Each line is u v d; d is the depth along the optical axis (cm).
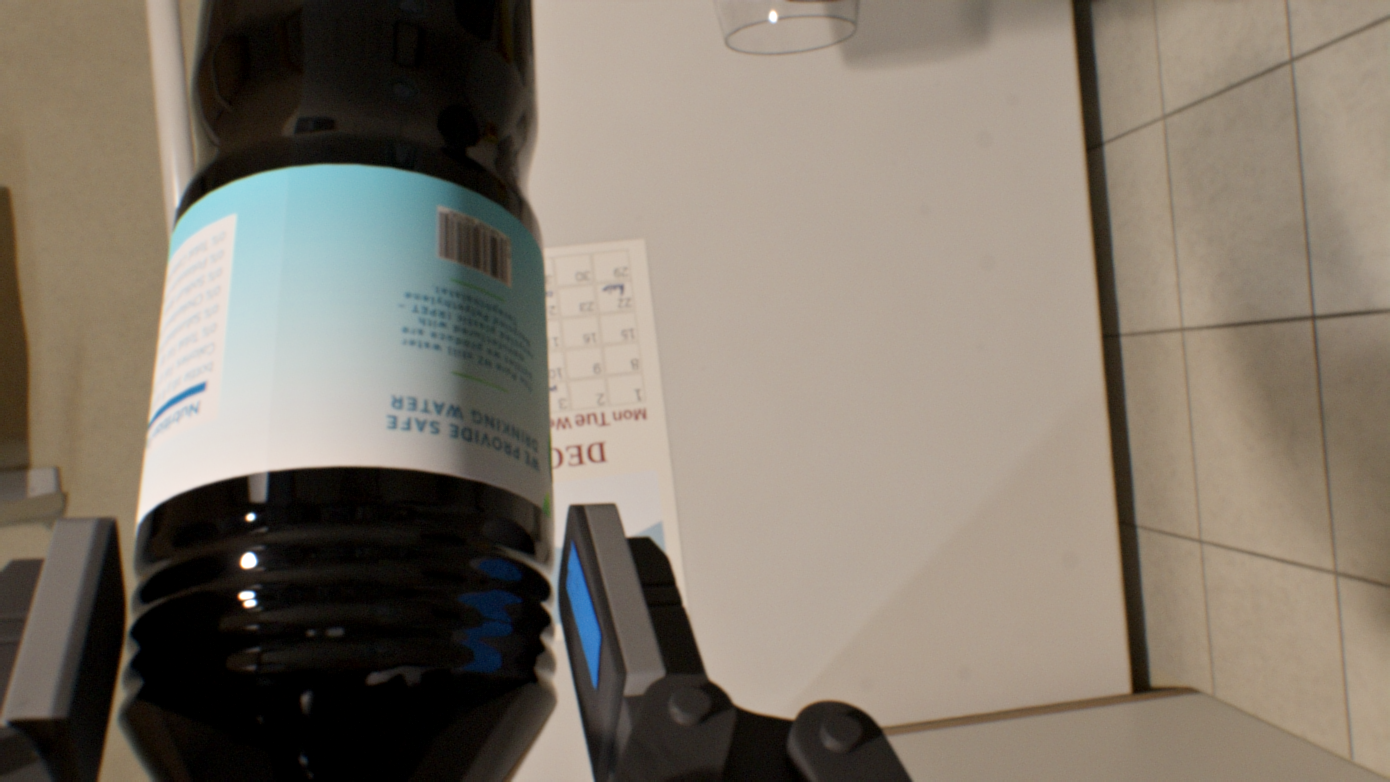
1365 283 66.3
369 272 18.4
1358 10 65.0
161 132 84.3
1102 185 96.0
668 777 14.1
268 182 19.0
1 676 14.3
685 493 85.8
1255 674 80.6
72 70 178.6
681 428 85.8
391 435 17.3
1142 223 90.2
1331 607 71.9
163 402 18.3
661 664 15.7
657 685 15.3
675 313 85.8
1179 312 86.1
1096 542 90.2
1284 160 72.5
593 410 84.8
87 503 178.5
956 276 88.8
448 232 19.3
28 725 13.5
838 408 87.4
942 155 88.7
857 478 87.6
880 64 88.0
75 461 178.3
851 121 87.7
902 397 88.1
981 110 89.1
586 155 84.9
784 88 87.0
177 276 19.3
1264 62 73.6
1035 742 79.7
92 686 14.9
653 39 85.7
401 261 18.6
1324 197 69.1
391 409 17.5
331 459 16.9
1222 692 84.9
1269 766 71.5
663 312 85.6
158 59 84.2
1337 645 71.6
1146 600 94.9
